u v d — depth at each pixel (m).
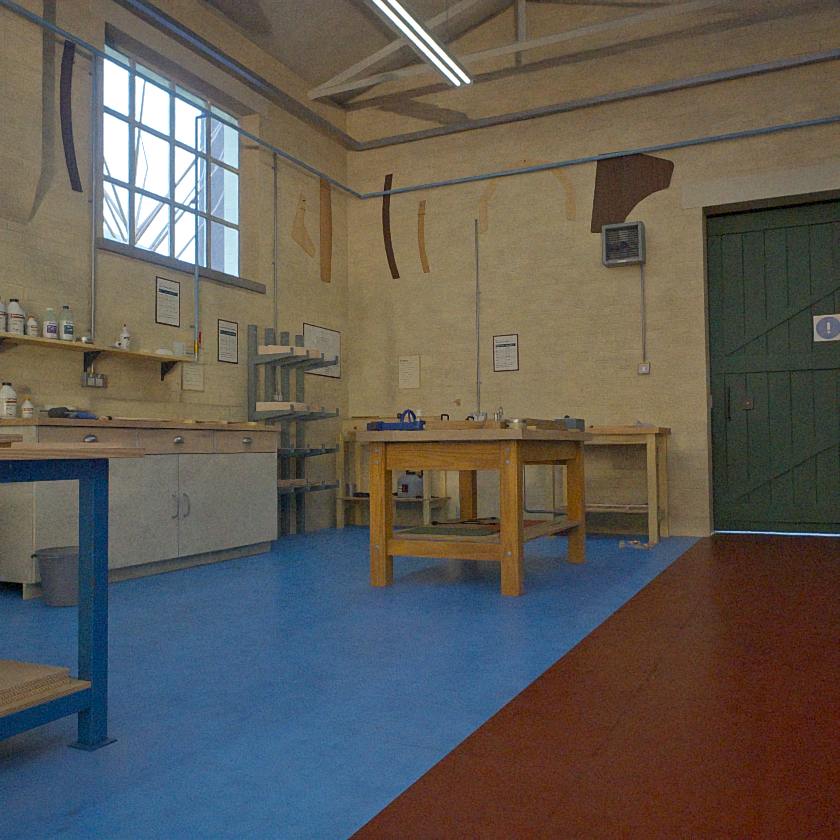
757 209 6.532
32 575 3.923
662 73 6.614
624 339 6.679
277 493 6.242
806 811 1.575
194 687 2.446
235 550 5.373
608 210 6.760
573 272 6.881
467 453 4.041
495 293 7.179
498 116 7.102
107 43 5.402
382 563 4.201
